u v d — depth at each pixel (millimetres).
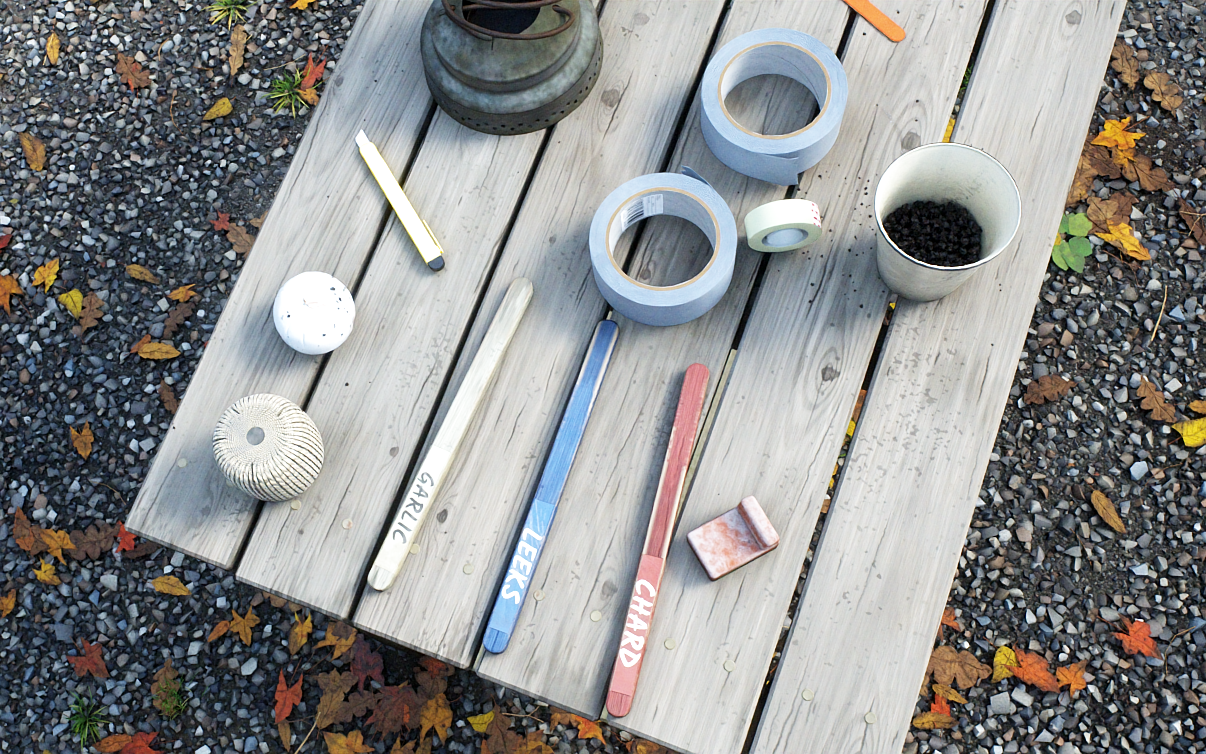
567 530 1003
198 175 2089
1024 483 1767
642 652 957
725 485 996
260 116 2109
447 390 1052
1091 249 1841
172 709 1834
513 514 1013
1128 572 1713
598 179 1087
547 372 1043
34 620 1911
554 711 1756
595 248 1021
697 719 948
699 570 980
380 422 1051
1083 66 1055
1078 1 1073
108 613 1899
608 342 1031
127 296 2045
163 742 1821
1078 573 1722
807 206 1001
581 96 1105
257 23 2166
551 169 1096
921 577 955
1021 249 1018
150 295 2043
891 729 927
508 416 1037
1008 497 1762
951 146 943
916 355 1005
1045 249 1015
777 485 990
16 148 2161
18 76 2203
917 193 995
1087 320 1819
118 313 2042
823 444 994
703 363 1027
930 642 941
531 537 993
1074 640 1698
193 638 1870
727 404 1014
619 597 982
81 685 1868
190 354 2002
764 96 1088
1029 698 1680
